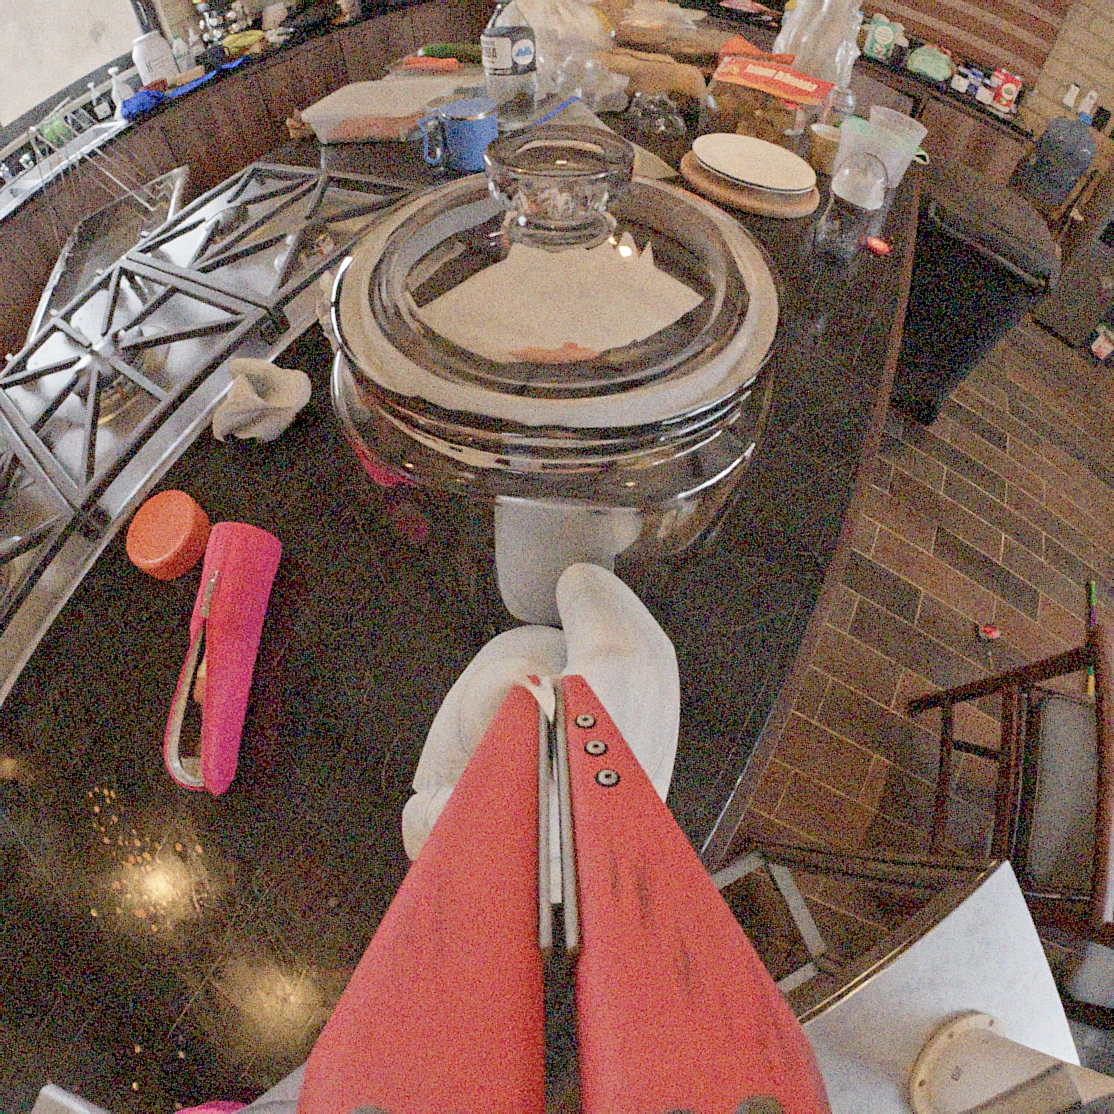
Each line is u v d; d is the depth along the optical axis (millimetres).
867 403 497
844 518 438
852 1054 306
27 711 355
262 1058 248
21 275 1138
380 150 776
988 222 973
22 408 528
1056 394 1777
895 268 619
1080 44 1010
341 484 456
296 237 567
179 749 321
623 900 51
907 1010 319
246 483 459
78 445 488
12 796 318
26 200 1013
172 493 422
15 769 329
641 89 811
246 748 355
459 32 2106
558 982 286
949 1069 260
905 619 1338
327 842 327
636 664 127
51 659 379
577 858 59
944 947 342
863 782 1151
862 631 1328
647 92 811
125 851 311
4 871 285
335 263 551
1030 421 1690
